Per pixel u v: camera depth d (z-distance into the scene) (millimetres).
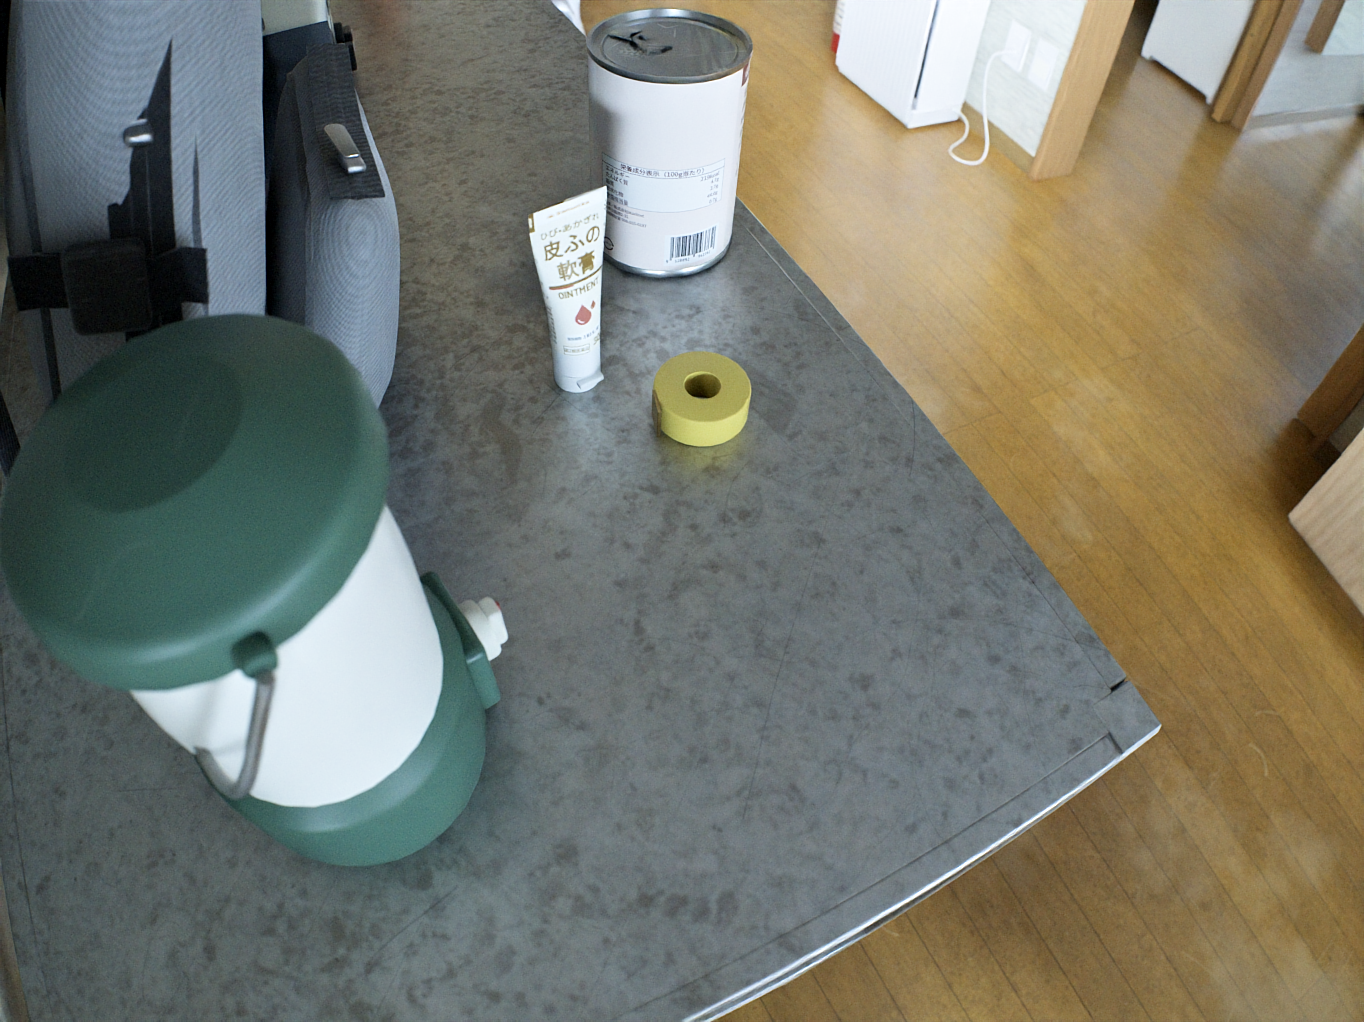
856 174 2073
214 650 140
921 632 329
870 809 288
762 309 428
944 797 291
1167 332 1828
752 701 309
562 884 266
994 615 335
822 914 266
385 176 339
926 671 320
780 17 2613
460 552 337
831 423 387
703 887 269
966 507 365
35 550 138
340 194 281
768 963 255
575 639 319
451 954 249
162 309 233
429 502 349
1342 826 1163
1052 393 1677
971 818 287
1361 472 1286
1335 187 2406
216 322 177
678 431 370
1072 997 1021
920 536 355
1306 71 2439
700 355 384
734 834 280
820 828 283
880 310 1778
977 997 1024
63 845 250
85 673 139
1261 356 1819
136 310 226
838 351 414
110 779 268
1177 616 1390
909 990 1029
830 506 361
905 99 2157
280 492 150
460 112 526
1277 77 2387
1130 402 1683
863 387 402
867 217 1968
